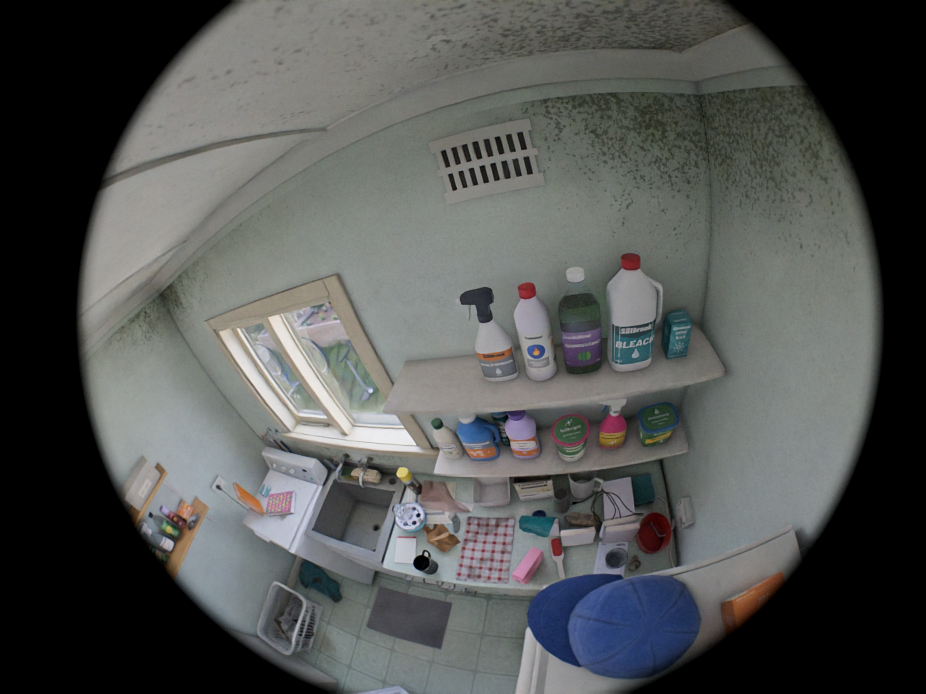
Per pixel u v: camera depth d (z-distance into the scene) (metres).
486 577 0.899
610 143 0.540
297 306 0.930
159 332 1.078
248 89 0.191
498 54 0.388
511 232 0.699
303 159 0.624
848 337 0.176
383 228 0.735
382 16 0.175
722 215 0.514
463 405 0.749
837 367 0.199
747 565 0.206
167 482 0.874
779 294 0.352
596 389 0.674
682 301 0.717
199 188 0.392
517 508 1.174
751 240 0.419
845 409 0.170
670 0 0.149
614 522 0.836
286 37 0.139
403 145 0.608
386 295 0.849
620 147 0.540
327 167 0.650
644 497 0.979
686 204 0.574
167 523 0.709
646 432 0.801
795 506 0.233
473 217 0.691
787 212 0.283
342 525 1.420
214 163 0.333
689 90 0.412
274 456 1.545
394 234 0.741
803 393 0.281
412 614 1.288
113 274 0.352
